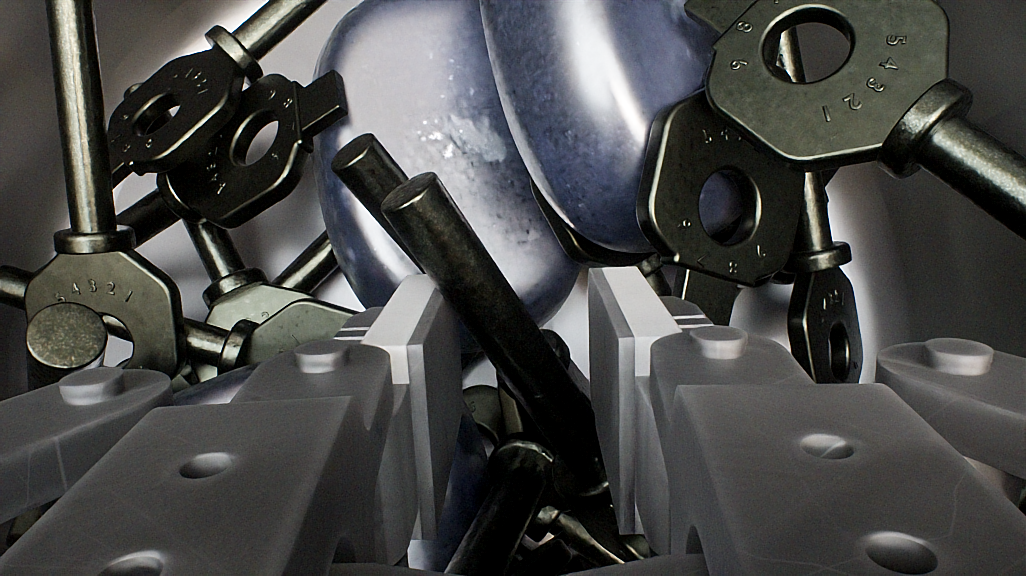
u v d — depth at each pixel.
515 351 0.096
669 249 0.112
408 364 0.075
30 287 0.142
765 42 0.109
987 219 0.139
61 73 0.131
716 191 0.124
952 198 0.147
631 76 0.114
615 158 0.117
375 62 0.145
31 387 0.086
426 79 0.147
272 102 0.145
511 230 0.145
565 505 0.140
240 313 0.161
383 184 0.106
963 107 0.094
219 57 0.155
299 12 0.158
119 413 0.057
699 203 0.123
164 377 0.065
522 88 0.122
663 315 0.081
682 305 0.099
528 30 0.119
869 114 0.099
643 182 0.112
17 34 0.153
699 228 0.114
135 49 0.179
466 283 0.091
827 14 0.106
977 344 0.060
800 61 0.144
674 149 0.111
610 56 0.113
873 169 0.168
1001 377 0.057
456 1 0.152
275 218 0.181
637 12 0.118
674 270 0.177
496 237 0.144
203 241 0.161
